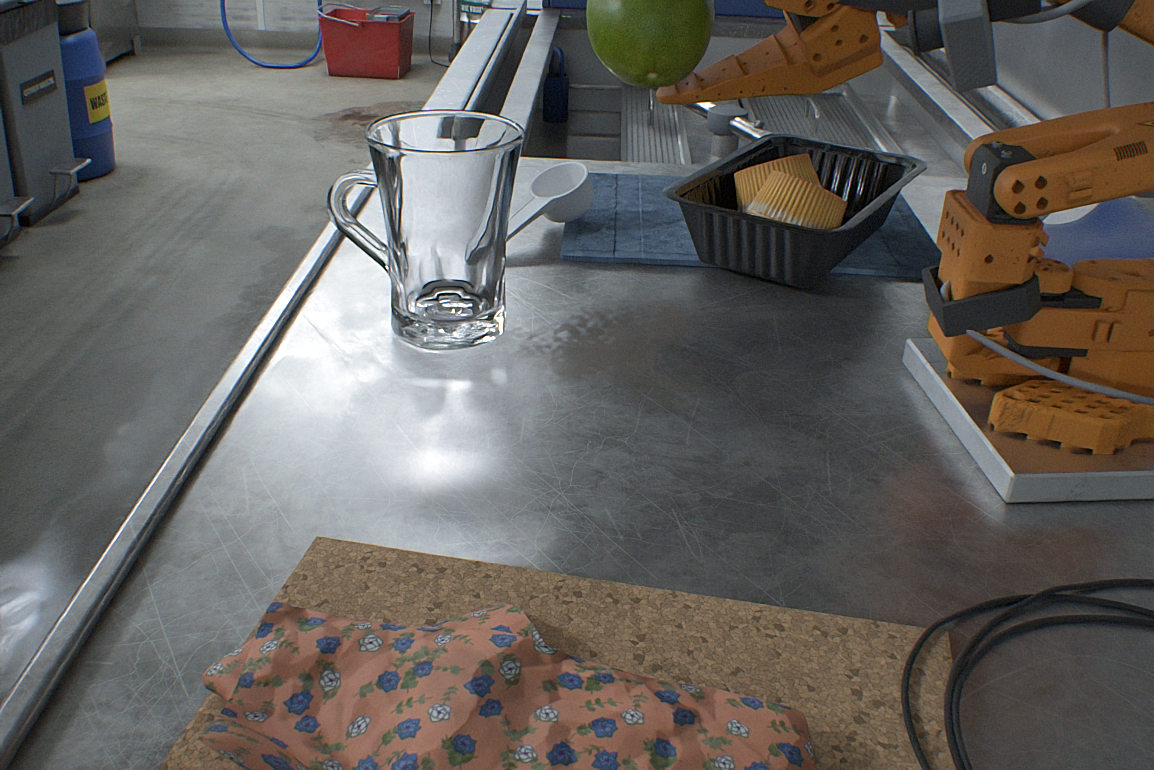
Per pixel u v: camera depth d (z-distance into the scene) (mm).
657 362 629
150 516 469
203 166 3823
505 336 652
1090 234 806
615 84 1648
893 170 823
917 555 475
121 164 3820
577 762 331
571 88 1654
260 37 5398
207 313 2770
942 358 608
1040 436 530
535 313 682
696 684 398
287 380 596
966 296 522
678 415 576
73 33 3668
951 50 392
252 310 2793
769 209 707
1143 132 486
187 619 424
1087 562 474
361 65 5011
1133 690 405
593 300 702
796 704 390
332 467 522
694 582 455
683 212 731
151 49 5434
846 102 1605
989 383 581
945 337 542
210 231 3273
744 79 493
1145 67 942
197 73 5044
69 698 384
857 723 383
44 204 3326
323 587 439
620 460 536
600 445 547
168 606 430
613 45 466
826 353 646
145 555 458
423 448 540
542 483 516
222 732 308
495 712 348
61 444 2205
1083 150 485
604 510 498
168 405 2358
